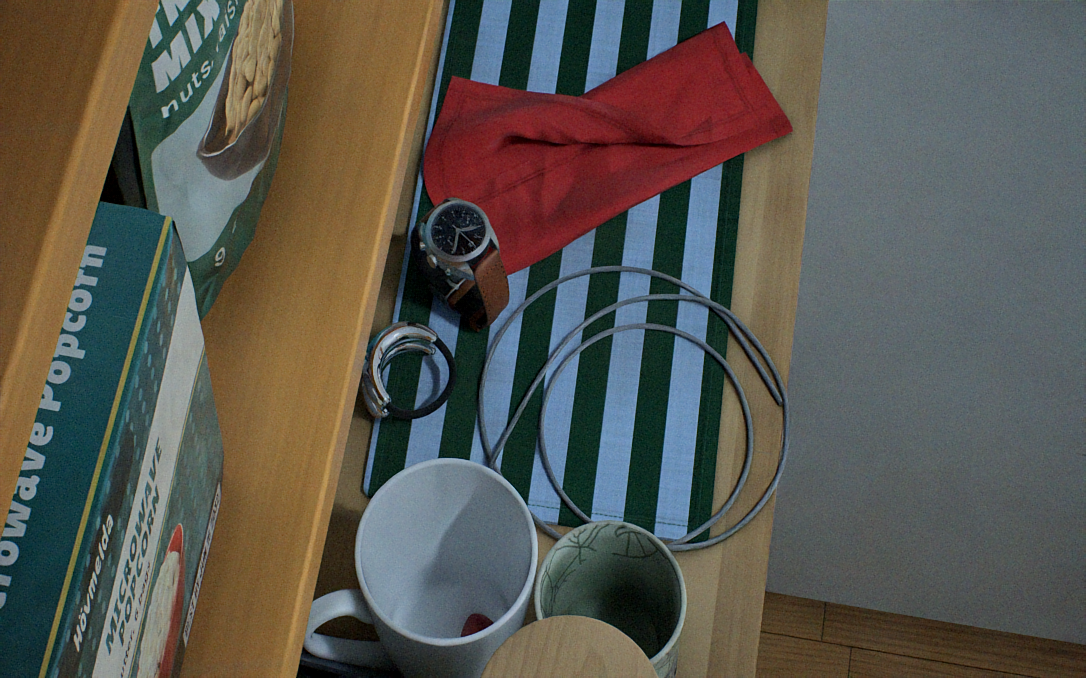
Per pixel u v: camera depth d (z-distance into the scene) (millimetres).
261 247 786
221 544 730
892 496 2117
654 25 1461
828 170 1785
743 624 1257
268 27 742
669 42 1454
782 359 1342
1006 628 2262
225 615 717
